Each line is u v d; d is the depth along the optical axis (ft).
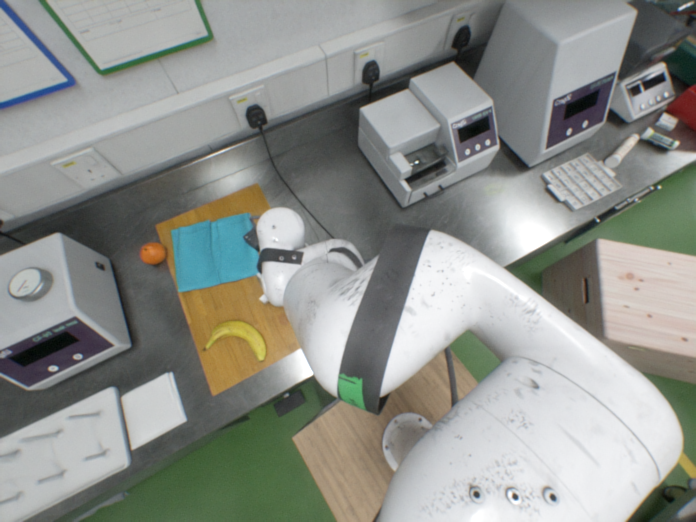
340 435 2.154
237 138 2.710
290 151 3.001
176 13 1.755
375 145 2.615
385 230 2.652
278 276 1.356
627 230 5.871
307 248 1.462
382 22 2.439
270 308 2.391
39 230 2.415
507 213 2.707
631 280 4.071
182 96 2.137
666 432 0.447
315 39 2.312
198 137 2.356
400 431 1.951
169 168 2.564
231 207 2.754
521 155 2.848
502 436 0.473
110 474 1.935
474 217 2.694
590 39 2.234
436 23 2.545
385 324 0.567
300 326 0.708
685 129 3.063
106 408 2.121
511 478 0.434
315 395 4.798
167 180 2.607
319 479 2.055
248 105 2.303
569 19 2.236
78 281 2.027
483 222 2.674
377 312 0.582
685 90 3.275
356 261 1.148
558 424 0.460
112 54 1.770
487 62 2.724
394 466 2.052
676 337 3.780
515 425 0.478
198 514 4.228
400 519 0.460
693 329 3.816
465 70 3.283
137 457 2.014
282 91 2.378
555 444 0.447
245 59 2.187
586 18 2.239
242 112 2.328
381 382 0.546
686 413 4.653
